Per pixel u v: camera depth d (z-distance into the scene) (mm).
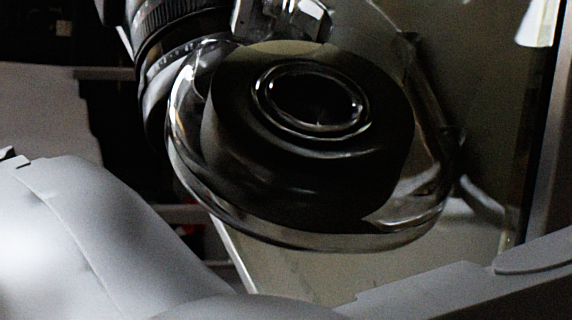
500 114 301
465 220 319
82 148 2124
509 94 296
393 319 170
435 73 340
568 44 271
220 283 168
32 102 2324
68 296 166
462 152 322
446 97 333
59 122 2292
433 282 181
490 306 166
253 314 135
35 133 2255
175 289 164
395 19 370
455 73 327
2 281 172
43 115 2302
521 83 291
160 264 170
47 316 164
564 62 272
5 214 190
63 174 204
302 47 342
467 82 320
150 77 419
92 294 165
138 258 171
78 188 194
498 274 178
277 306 139
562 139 275
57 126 2283
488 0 309
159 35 421
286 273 477
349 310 180
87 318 161
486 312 166
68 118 2303
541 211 281
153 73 417
